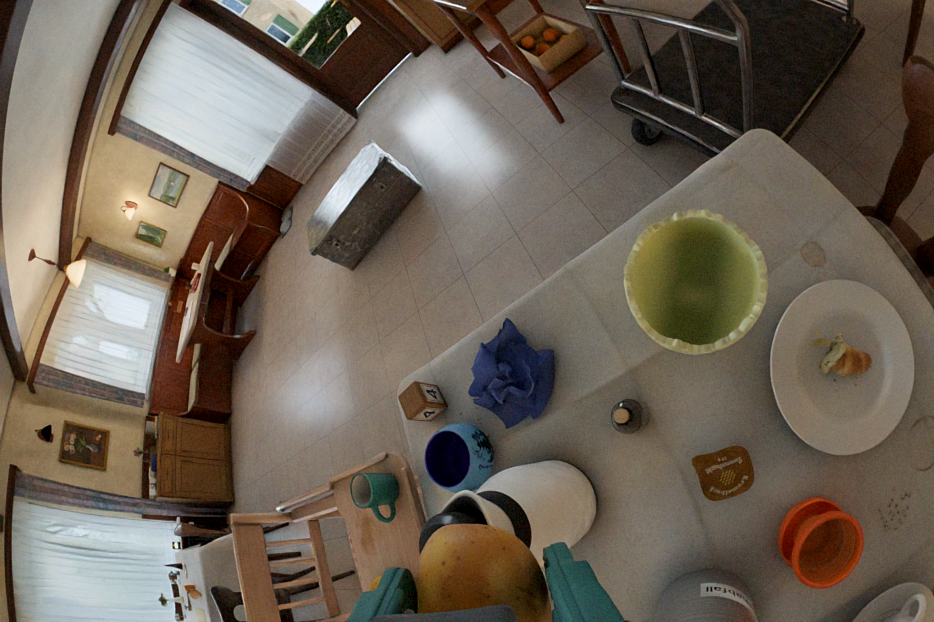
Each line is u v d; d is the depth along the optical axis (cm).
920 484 12.1
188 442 281.3
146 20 164.2
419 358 172.1
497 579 11.4
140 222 326.7
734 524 27.0
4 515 98.0
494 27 108.4
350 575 155.3
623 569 33.0
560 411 45.6
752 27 71.6
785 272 30.6
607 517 36.9
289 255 337.9
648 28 135.0
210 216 365.1
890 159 52.3
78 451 199.9
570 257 134.8
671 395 36.9
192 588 135.5
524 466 36.5
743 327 24.9
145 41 168.8
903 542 11.1
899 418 15.9
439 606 11.2
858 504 17.5
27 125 90.0
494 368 49.5
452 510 28.2
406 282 195.9
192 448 281.4
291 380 256.5
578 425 43.5
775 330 30.3
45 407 186.6
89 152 223.1
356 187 199.5
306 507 77.0
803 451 24.4
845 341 23.4
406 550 52.6
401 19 265.3
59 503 149.5
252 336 345.0
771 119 66.9
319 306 257.2
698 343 30.6
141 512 216.4
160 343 339.7
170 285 397.5
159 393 311.2
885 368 18.9
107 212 292.3
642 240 33.6
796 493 23.4
